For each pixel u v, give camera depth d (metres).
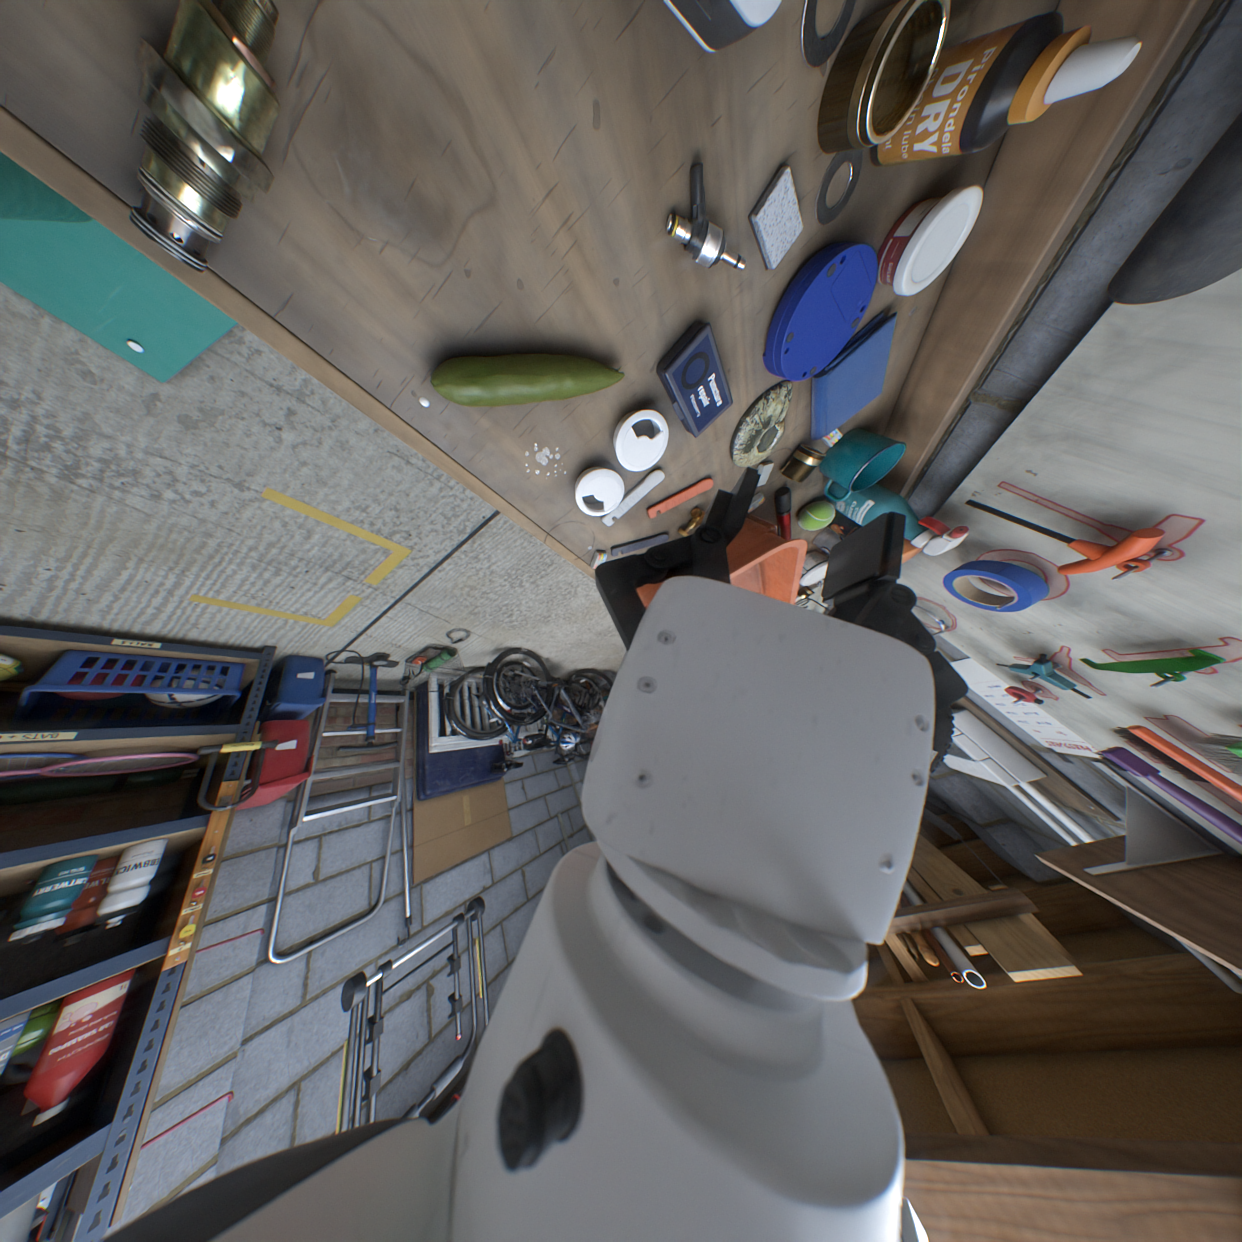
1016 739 0.769
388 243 0.180
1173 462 0.263
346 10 0.128
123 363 0.613
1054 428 0.311
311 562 1.115
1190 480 0.262
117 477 0.748
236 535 0.951
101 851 0.817
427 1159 0.060
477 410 0.267
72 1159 0.590
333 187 0.160
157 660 1.115
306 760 1.264
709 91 0.175
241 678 1.270
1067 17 0.192
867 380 0.368
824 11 0.167
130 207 0.147
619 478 0.360
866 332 0.327
